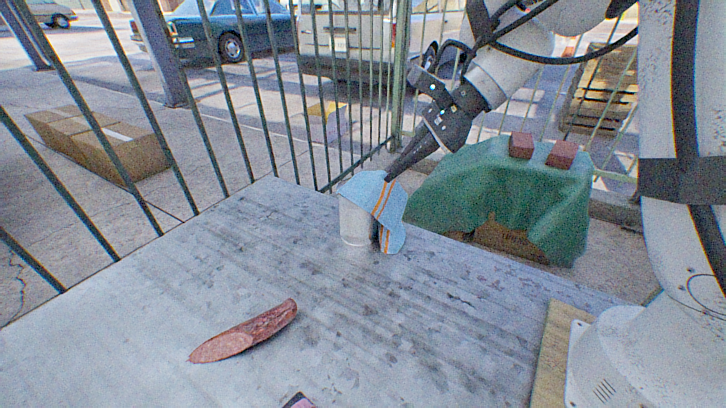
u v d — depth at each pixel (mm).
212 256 507
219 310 417
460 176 1404
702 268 142
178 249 522
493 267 481
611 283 1390
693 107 126
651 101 151
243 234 554
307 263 491
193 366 353
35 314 414
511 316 406
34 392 331
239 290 446
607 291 1352
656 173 150
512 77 356
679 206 145
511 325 395
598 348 290
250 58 968
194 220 591
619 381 267
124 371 349
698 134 132
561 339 367
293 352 367
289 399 323
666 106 143
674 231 150
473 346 371
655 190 152
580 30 290
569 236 1237
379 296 435
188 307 422
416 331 389
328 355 363
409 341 377
